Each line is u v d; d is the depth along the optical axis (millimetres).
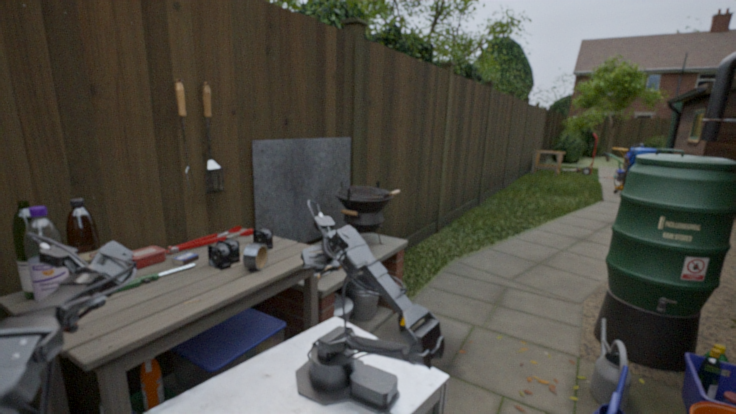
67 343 869
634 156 7257
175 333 1021
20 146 1081
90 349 850
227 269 1326
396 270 2414
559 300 2782
